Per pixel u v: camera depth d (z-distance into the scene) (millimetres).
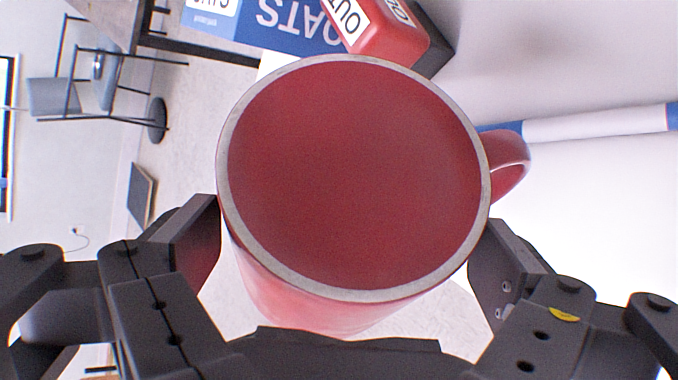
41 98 2431
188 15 306
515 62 251
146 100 3213
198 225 111
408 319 1424
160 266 83
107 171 3277
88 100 2953
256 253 107
